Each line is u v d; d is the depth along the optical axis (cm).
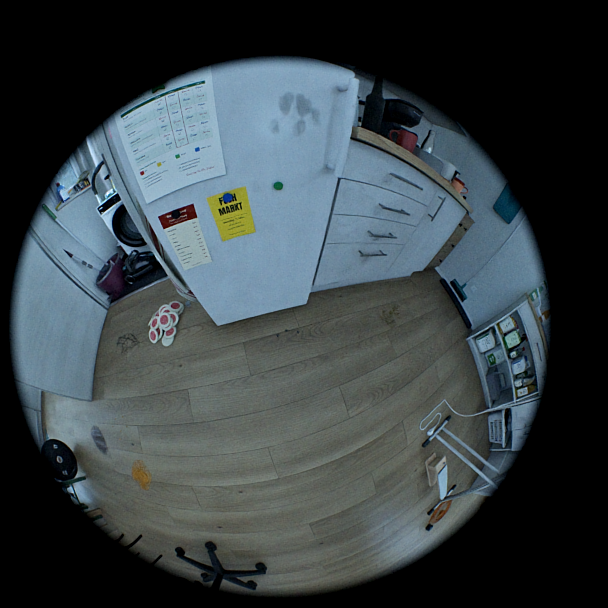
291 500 47.1
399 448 56.1
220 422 66.0
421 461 48.6
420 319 94.1
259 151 20.3
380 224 51.4
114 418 56.7
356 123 20.4
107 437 48.3
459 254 87.3
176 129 9.2
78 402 52.1
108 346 79.6
